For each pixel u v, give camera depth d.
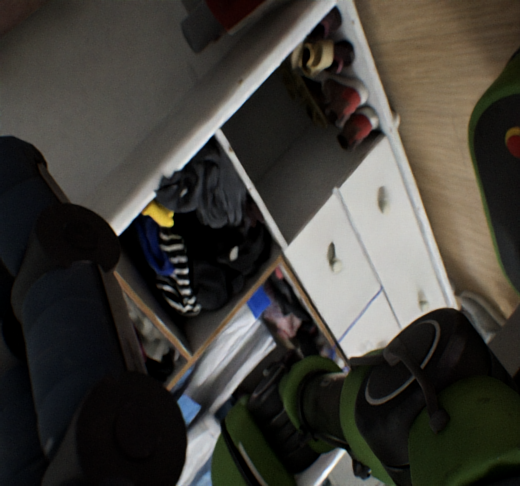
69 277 0.063
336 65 1.164
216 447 0.593
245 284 1.133
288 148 1.561
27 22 1.110
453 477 0.153
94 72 1.216
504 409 0.169
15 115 1.152
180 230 1.157
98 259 0.070
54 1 1.126
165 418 0.058
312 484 1.442
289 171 1.427
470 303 1.440
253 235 1.074
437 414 0.182
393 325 1.417
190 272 1.009
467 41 0.835
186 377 1.208
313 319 1.282
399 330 1.439
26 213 0.068
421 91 1.051
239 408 0.571
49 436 0.053
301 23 0.966
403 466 0.226
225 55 1.339
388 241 1.297
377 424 0.227
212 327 1.100
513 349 0.594
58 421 0.053
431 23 0.888
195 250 1.088
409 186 1.250
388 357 0.254
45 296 0.061
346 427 0.316
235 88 0.935
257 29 1.258
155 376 1.042
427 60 0.966
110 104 1.258
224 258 1.032
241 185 0.999
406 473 0.223
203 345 1.079
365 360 0.288
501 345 0.608
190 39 1.099
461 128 1.005
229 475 0.544
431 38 0.914
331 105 1.140
